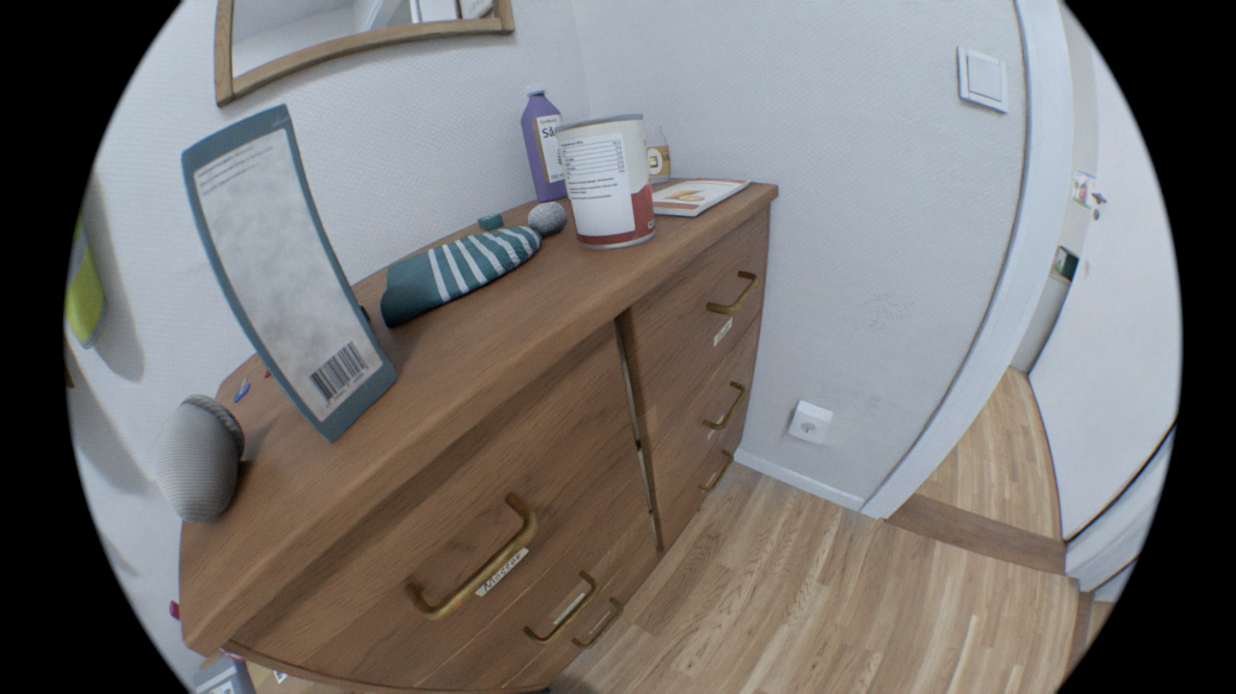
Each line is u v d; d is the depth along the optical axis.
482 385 0.152
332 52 0.198
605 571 0.385
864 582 0.549
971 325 0.349
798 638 0.492
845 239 0.452
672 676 0.482
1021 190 0.190
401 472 0.123
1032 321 0.743
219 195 0.053
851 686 0.335
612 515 0.340
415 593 0.140
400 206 0.398
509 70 0.436
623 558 0.421
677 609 0.625
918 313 0.417
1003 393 0.818
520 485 0.209
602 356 0.241
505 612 0.233
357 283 0.362
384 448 0.120
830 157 0.394
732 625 0.564
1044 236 0.182
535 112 0.424
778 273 0.571
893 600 0.474
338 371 0.125
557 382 0.211
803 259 0.523
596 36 0.480
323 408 0.118
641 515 0.413
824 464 0.736
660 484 0.429
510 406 0.184
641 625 0.602
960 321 0.362
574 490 0.264
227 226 0.061
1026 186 0.176
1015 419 0.699
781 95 0.381
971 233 0.290
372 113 0.304
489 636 0.222
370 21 0.215
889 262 0.417
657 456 0.385
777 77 0.365
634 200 0.250
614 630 0.597
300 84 0.196
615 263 0.245
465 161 0.454
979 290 0.316
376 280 0.346
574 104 0.572
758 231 0.453
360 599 0.115
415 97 0.342
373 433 0.128
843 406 0.617
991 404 0.809
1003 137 0.176
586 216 0.258
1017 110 0.132
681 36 0.402
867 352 0.522
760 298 0.557
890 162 0.334
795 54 0.323
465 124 0.426
